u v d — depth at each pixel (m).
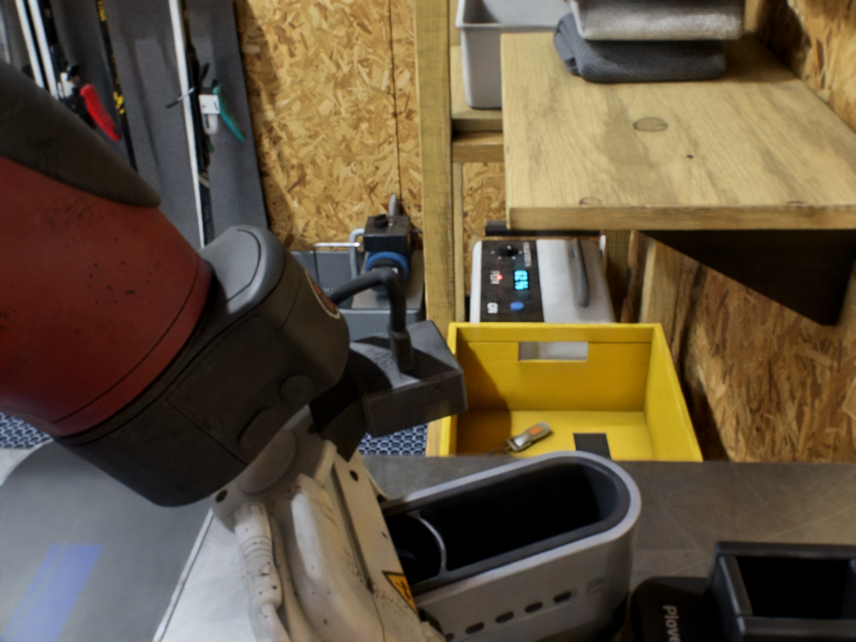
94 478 0.391
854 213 0.597
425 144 1.136
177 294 0.273
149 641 0.316
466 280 2.347
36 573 0.345
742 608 0.414
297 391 0.299
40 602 0.333
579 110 0.780
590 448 1.186
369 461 0.605
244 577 0.301
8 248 0.226
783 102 0.776
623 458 1.169
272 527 0.301
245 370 0.288
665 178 0.641
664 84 0.835
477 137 1.149
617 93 0.817
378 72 2.038
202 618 0.496
